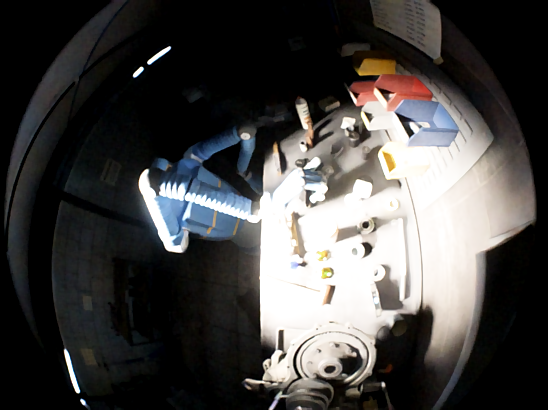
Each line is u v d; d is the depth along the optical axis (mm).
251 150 899
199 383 1507
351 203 699
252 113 963
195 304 1937
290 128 977
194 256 2166
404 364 337
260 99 2679
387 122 472
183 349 1799
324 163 814
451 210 272
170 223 631
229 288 1809
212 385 1437
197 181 517
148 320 1516
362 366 258
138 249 2060
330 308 608
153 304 1785
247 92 2977
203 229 964
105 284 1369
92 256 1267
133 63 1425
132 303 1653
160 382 1156
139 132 2073
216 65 4237
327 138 849
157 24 715
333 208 733
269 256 791
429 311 333
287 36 1307
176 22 1271
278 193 590
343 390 239
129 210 1975
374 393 227
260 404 297
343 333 324
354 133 716
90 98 918
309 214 772
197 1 749
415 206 518
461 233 225
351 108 842
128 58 1176
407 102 240
